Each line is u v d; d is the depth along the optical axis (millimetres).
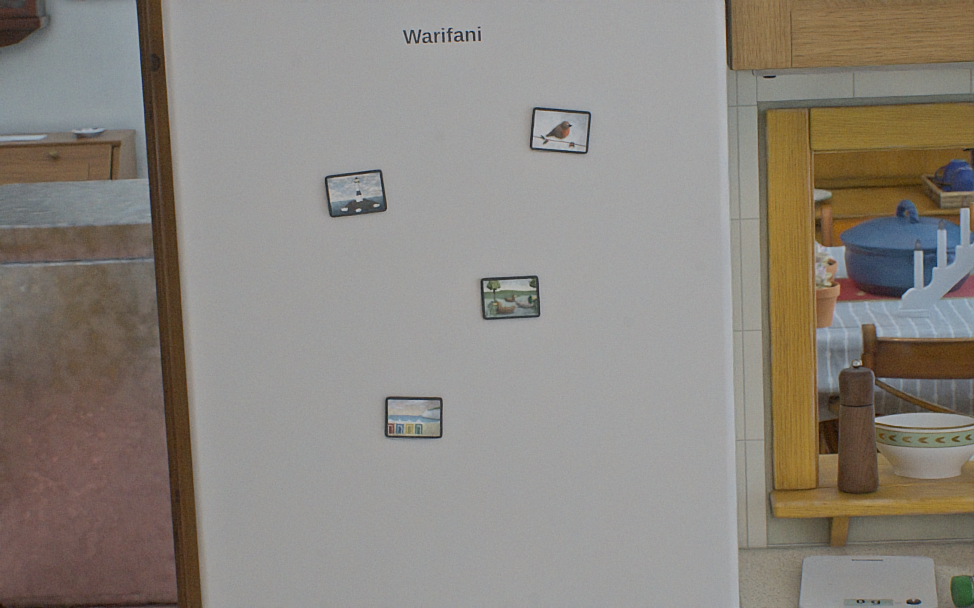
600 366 2735
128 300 6082
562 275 2717
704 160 2688
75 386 6129
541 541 2775
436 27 2669
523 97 2681
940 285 5557
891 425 3429
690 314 2720
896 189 7273
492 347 2735
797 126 3313
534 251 2713
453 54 2674
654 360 2732
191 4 2673
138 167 7426
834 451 5501
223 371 2750
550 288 2720
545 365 2737
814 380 3394
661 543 2771
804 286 3354
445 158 2696
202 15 2675
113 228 6064
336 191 2701
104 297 6083
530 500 2767
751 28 2985
